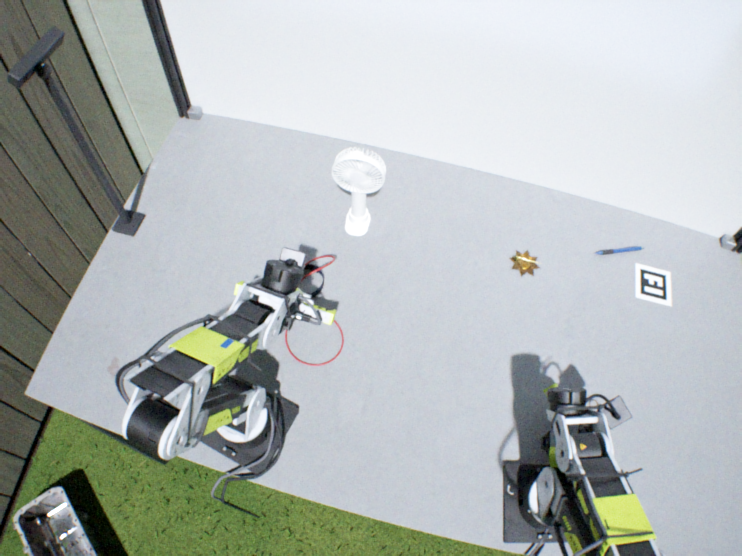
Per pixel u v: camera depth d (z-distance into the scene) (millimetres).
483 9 886
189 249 1145
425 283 1111
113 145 1788
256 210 1196
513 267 1129
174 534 1581
